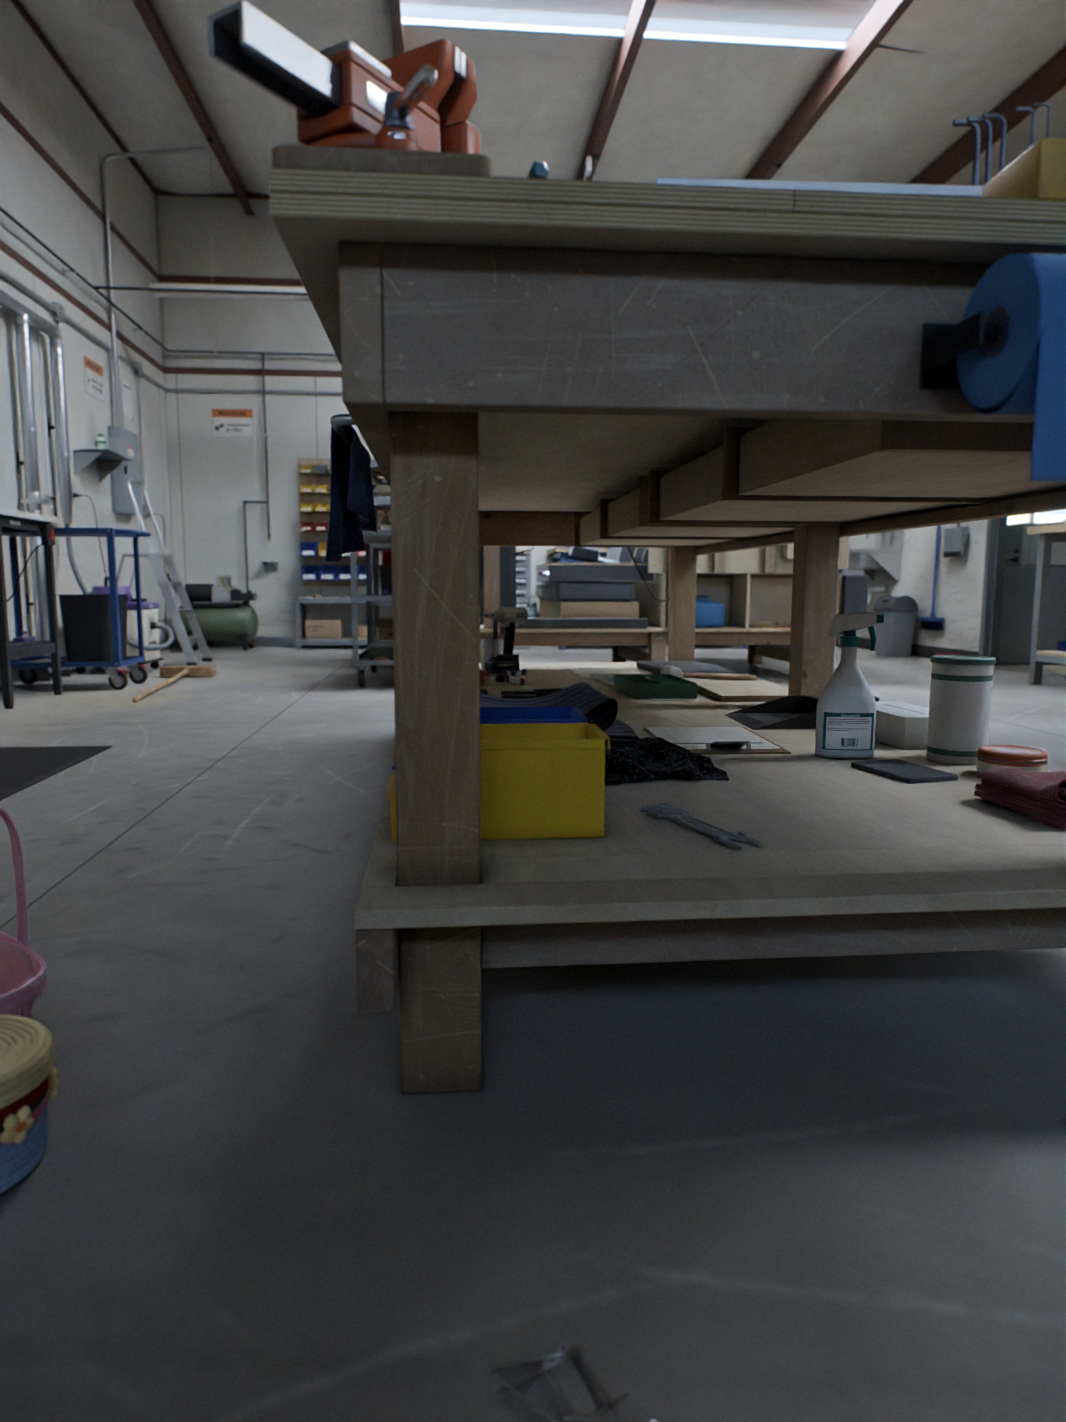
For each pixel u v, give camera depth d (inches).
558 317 33.25
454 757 38.02
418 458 36.33
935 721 65.89
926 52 231.52
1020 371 30.04
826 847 44.26
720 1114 38.42
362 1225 31.71
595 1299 28.43
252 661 270.51
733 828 47.72
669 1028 45.91
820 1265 29.87
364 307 32.61
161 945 56.40
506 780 45.14
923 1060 42.84
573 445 78.86
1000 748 61.34
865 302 34.17
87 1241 30.91
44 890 66.56
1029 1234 31.33
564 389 33.60
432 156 30.41
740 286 33.69
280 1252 30.41
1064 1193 33.45
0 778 104.53
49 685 204.06
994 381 31.46
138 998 49.14
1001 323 31.03
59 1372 25.76
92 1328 27.28
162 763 114.39
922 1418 24.38
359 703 173.58
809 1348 26.61
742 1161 35.28
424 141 34.65
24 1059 33.82
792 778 60.25
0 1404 24.74
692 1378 25.60
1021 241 32.44
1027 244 32.53
